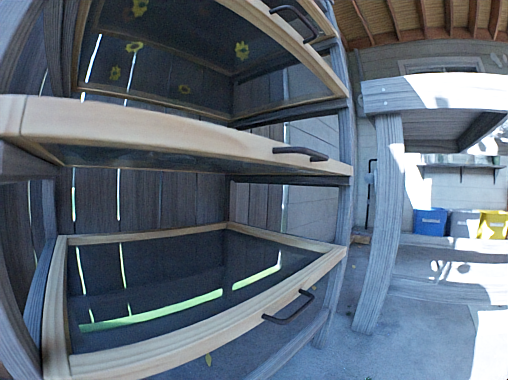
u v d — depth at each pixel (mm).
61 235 389
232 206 788
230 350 488
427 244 827
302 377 357
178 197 696
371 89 494
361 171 2241
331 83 383
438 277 685
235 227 707
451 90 297
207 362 428
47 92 375
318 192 1405
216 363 428
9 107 60
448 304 436
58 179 426
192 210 736
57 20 128
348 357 395
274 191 1070
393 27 1565
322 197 1458
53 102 80
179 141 141
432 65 1383
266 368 274
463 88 263
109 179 533
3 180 89
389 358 329
